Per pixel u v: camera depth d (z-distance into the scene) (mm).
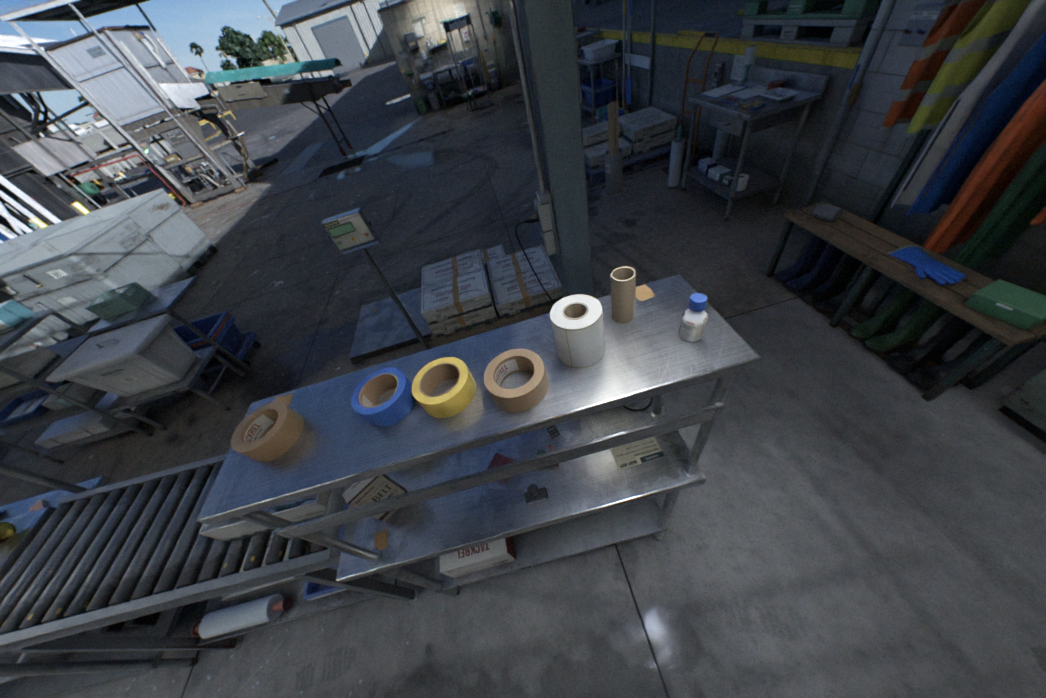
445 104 10394
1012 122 1423
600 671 1364
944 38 1580
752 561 1483
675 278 722
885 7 2040
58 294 4119
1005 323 1416
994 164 1514
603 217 3743
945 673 1165
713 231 3118
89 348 2597
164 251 4894
